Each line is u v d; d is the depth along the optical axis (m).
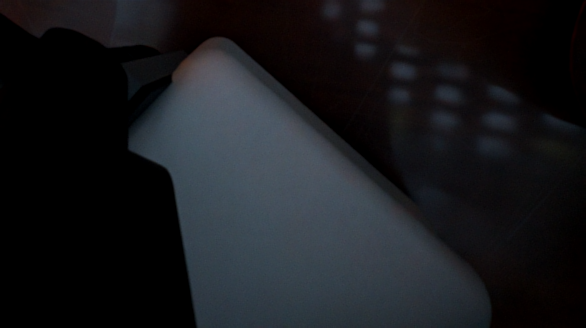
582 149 0.086
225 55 0.062
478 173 0.090
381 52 0.087
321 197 0.058
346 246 0.057
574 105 0.085
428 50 0.086
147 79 0.052
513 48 0.084
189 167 0.052
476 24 0.084
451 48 0.085
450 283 0.061
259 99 0.060
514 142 0.087
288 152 0.059
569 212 0.089
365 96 0.089
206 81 0.058
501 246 0.092
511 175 0.089
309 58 0.088
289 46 0.088
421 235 0.063
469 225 0.092
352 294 0.055
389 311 0.056
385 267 0.058
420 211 0.085
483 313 0.061
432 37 0.085
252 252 0.052
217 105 0.057
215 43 0.077
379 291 0.056
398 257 0.059
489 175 0.089
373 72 0.088
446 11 0.084
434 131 0.089
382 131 0.090
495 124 0.087
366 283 0.056
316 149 0.061
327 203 0.058
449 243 0.093
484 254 0.093
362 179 0.063
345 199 0.059
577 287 0.092
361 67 0.088
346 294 0.054
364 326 0.054
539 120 0.086
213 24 0.089
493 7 0.083
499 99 0.086
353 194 0.060
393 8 0.085
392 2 0.084
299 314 0.051
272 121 0.059
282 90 0.081
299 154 0.059
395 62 0.087
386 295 0.056
